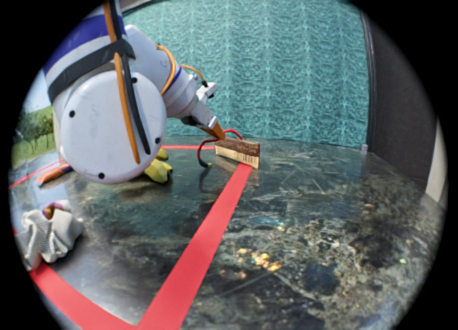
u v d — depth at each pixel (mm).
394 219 242
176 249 214
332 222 255
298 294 152
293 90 755
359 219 255
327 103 734
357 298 132
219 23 690
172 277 174
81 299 125
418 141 681
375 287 137
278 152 621
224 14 661
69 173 476
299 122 799
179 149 669
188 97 329
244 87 799
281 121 819
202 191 357
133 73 128
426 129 634
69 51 86
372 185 375
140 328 115
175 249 214
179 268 186
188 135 999
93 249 197
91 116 115
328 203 308
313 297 146
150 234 237
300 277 171
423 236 184
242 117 854
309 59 672
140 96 136
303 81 724
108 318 116
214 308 143
